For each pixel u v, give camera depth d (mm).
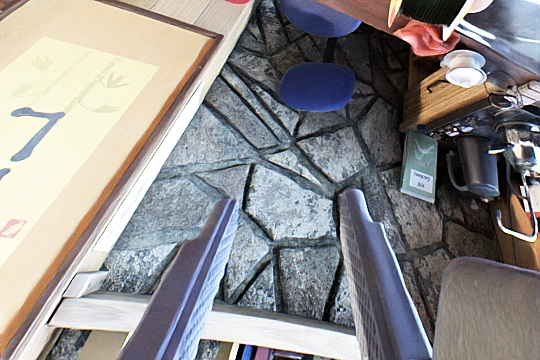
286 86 1198
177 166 1002
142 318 108
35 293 595
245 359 697
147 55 850
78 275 629
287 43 1410
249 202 1022
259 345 693
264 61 1301
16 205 636
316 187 1143
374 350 106
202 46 919
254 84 1226
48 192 658
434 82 1213
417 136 1332
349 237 159
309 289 980
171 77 842
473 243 1268
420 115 1260
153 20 907
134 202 827
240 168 1060
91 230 643
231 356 692
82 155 702
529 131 965
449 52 796
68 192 667
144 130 761
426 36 700
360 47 1550
